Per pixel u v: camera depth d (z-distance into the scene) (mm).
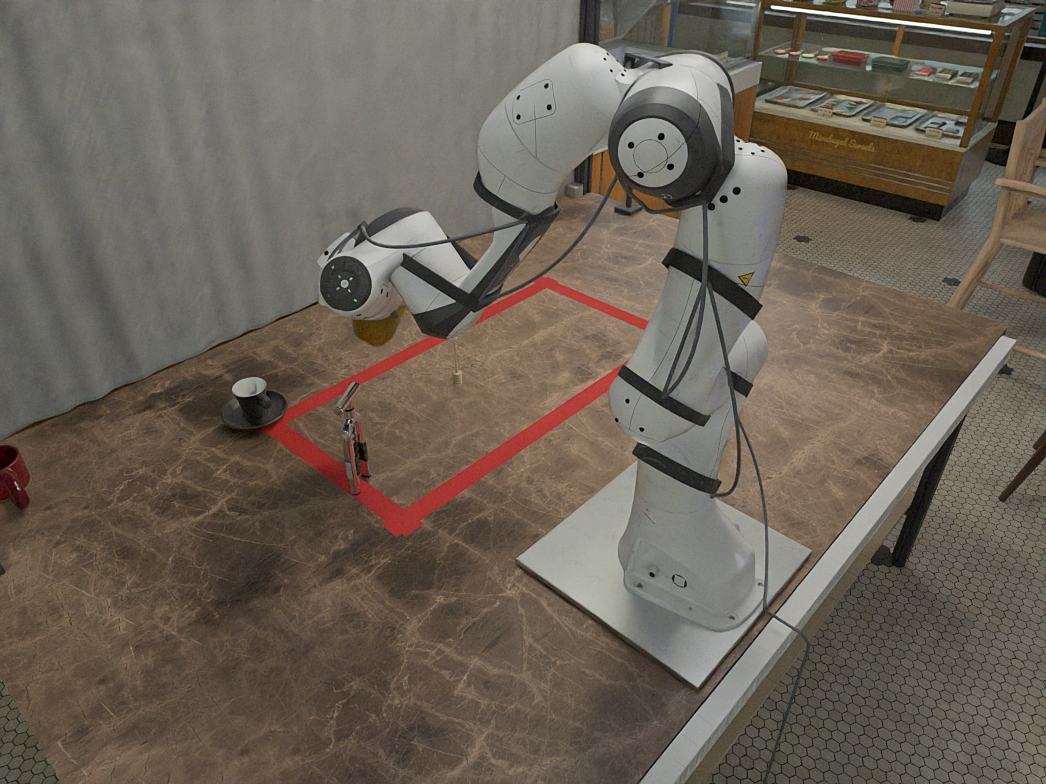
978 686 1868
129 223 1473
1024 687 1865
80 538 1240
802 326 1753
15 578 1174
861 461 1375
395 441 1432
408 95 1827
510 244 924
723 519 1108
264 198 1659
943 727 1783
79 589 1156
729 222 808
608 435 1441
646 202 3042
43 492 1329
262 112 1575
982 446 2596
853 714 1811
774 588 1132
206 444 1430
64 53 1285
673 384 843
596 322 1776
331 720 980
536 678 1026
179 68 1426
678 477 1019
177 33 1401
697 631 1072
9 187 1300
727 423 1018
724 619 1077
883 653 1945
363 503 1299
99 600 1139
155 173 1466
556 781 914
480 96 1999
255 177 1627
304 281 1816
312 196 1744
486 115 2040
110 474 1365
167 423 1483
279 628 1095
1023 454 2561
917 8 3828
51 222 1372
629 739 956
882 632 1996
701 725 973
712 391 930
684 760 937
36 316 1410
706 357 896
